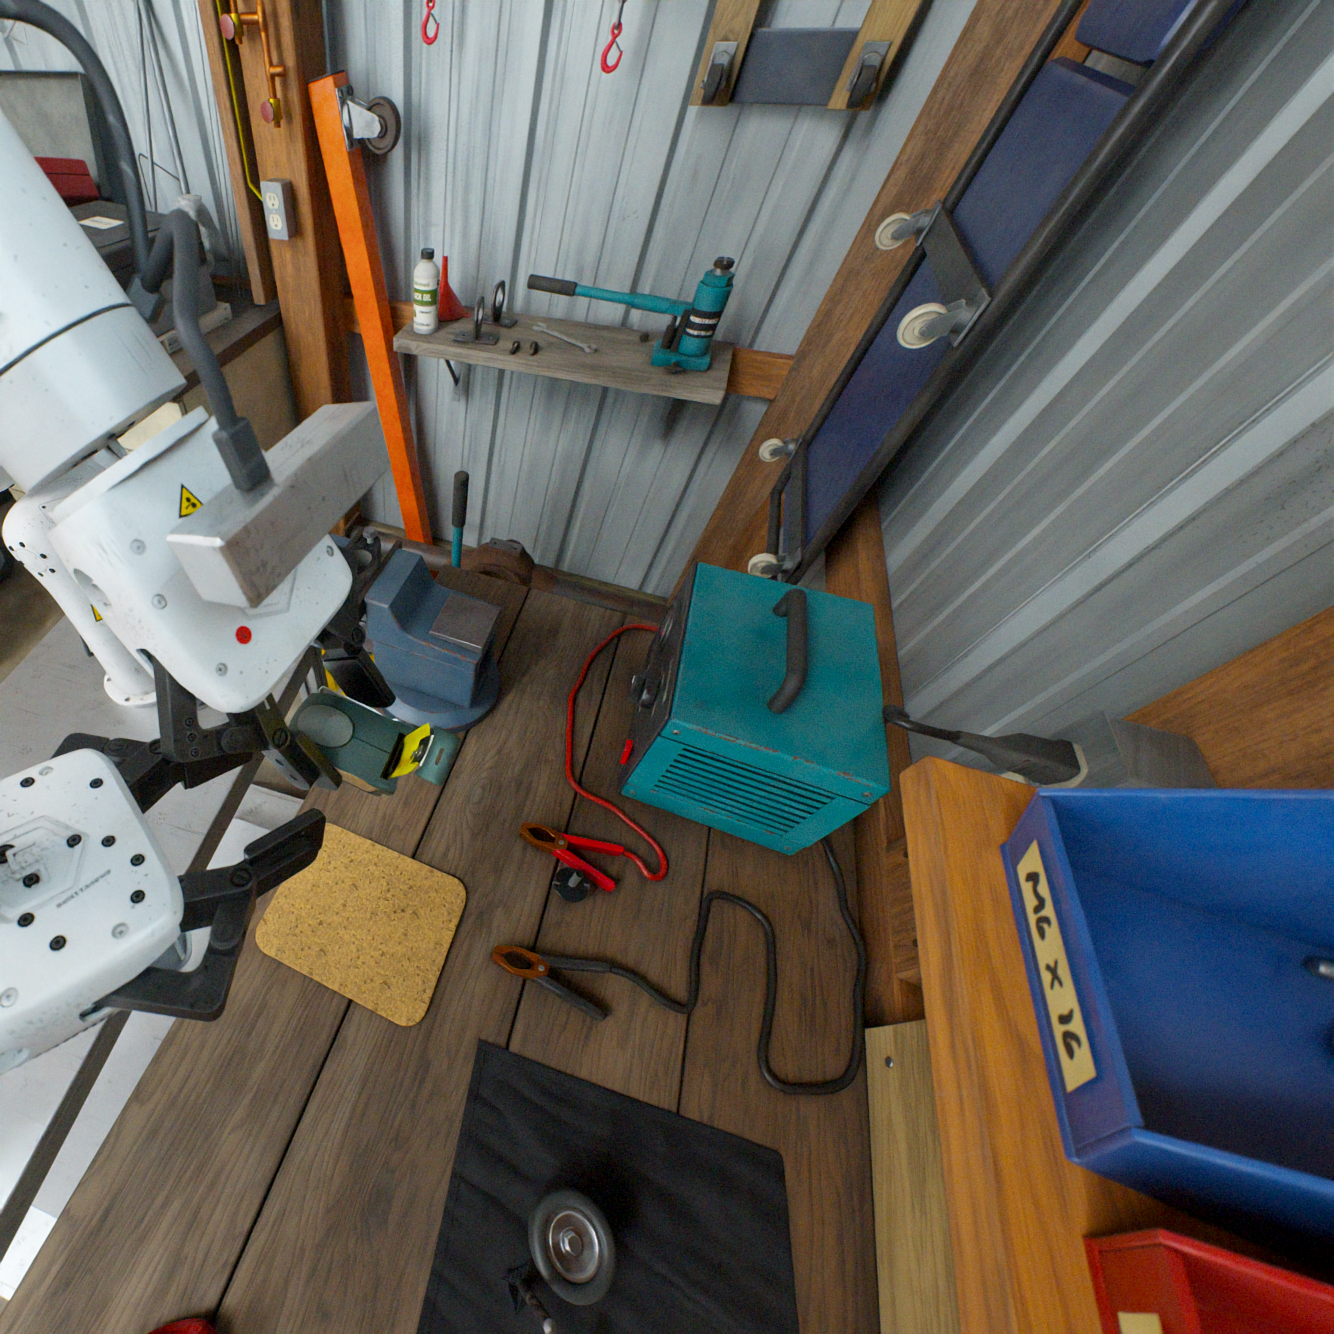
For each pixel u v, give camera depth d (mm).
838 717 514
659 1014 515
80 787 227
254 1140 468
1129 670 433
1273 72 488
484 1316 403
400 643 648
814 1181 443
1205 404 446
